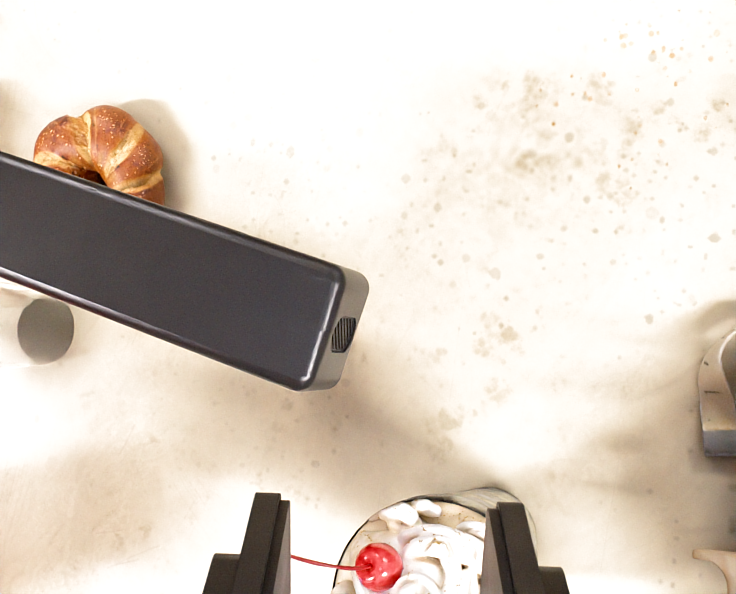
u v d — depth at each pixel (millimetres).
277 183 621
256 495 184
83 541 638
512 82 581
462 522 391
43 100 680
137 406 636
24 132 682
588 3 572
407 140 597
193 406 624
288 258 379
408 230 592
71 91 673
